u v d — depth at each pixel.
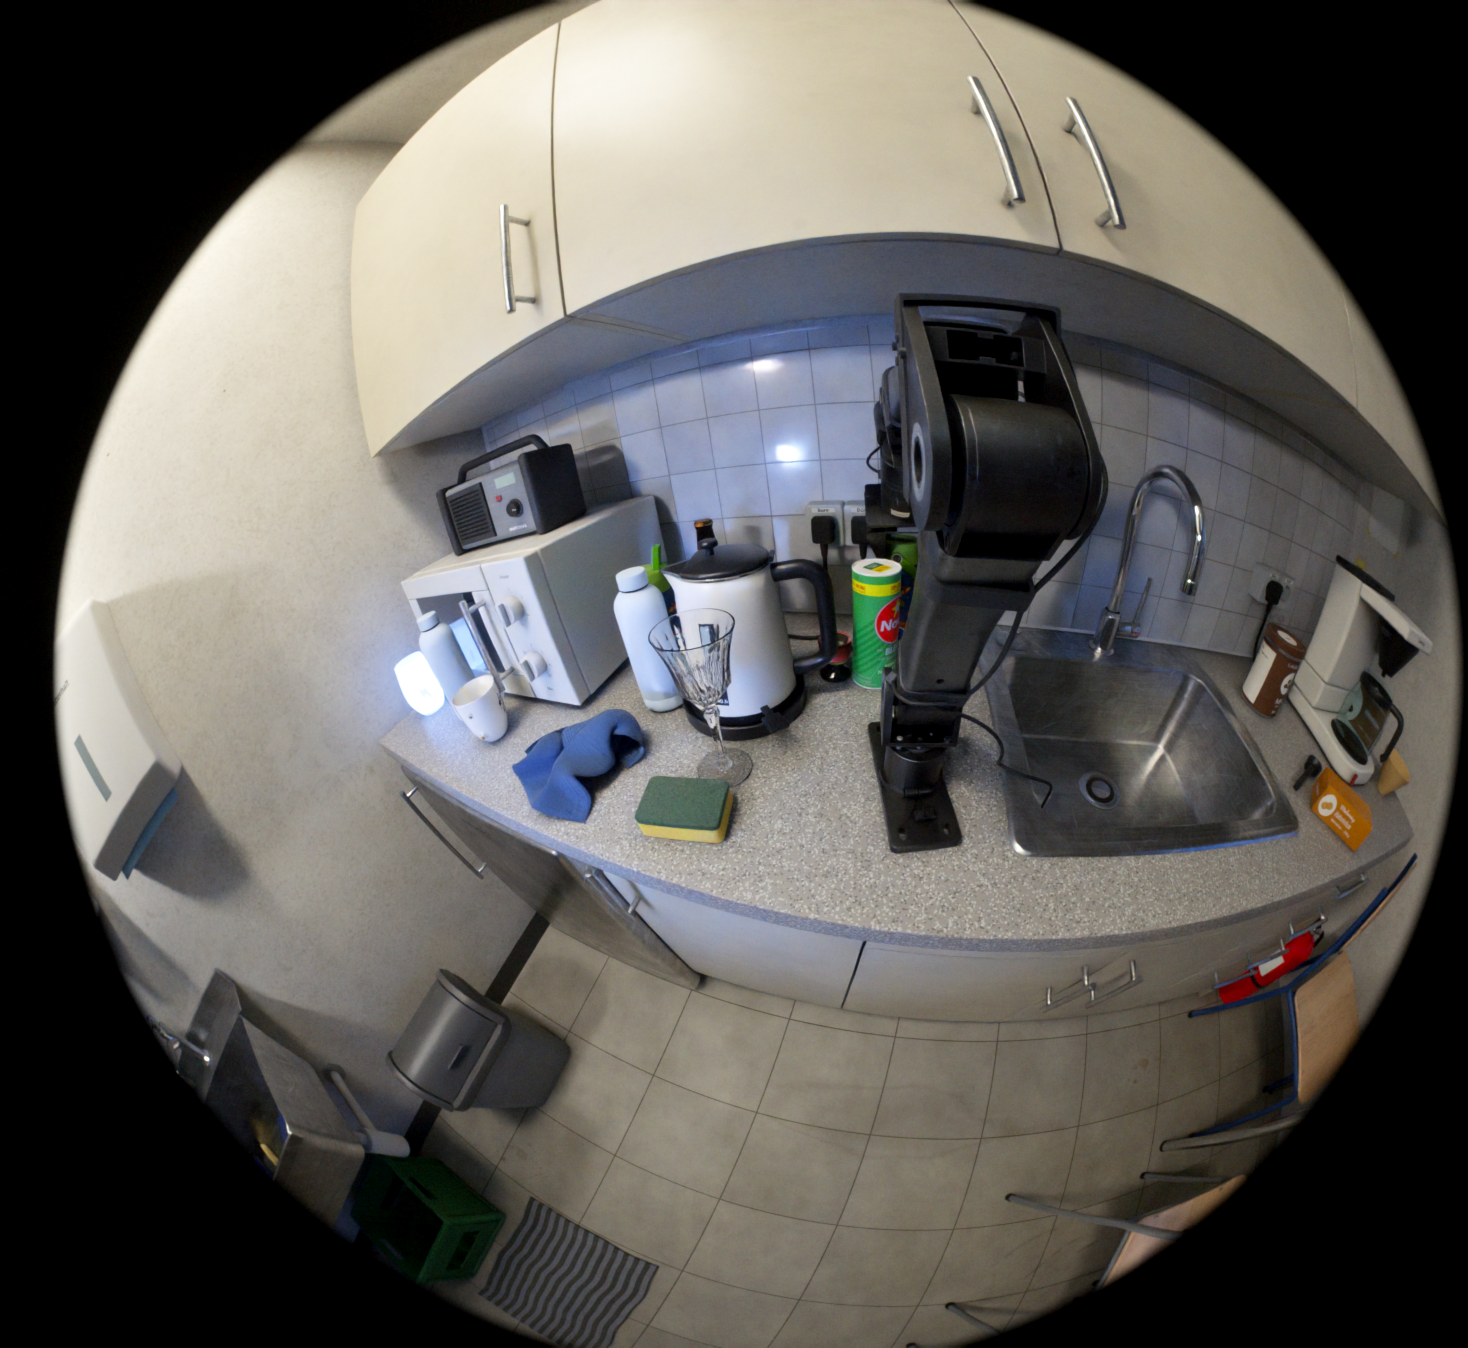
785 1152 0.509
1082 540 0.183
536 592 0.499
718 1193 0.402
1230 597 0.436
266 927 0.257
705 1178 0.443
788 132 0.129
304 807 0.428
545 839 0.430
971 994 0.493
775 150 0.147
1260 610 0.402
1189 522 0.422
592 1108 0.602
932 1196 0.315
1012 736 0.454
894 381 0.239
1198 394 0.286
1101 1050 0.498
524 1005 0.859
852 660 0.649
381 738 0.632
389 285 0.259
